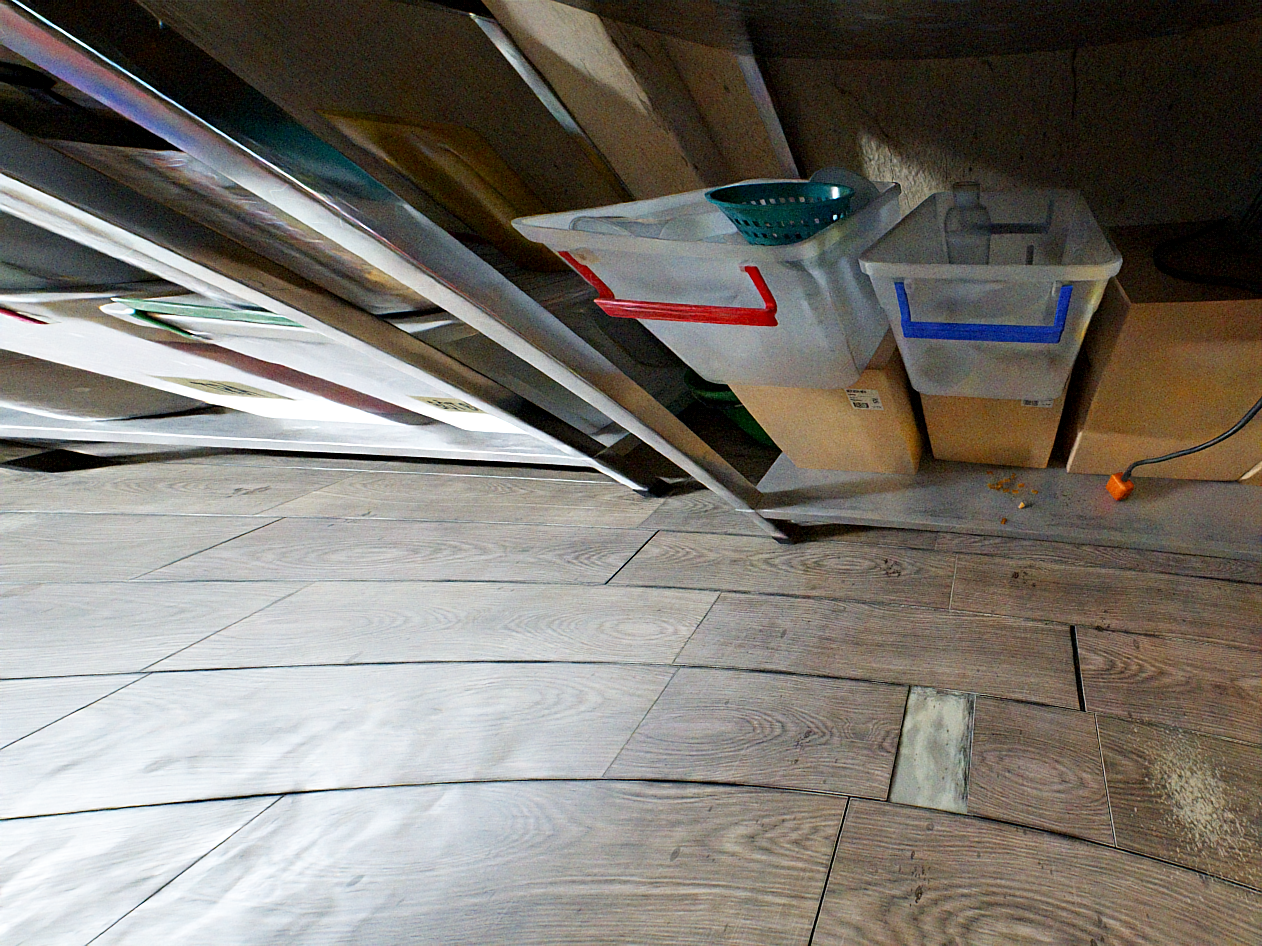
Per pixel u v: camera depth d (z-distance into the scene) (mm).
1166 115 644
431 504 875
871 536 766
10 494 929
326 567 774
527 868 472
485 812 509
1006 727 524
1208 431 543
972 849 448
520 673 614
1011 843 450
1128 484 592
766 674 584
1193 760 501
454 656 641
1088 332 562
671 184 722
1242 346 423
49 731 628
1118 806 471
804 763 506
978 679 567
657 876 454
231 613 723
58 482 950
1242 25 576
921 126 682
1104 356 469
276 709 615
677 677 590
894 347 511
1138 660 583
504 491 896
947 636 614
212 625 711
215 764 579
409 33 729
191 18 787
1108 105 639
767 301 313
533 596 704
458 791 526
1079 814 466
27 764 605
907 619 636
